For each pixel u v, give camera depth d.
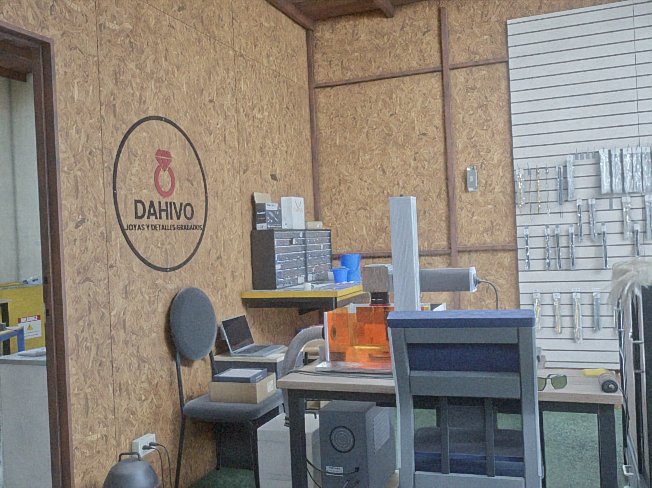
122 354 2.809
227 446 3.459
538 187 4.341
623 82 4.166
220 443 3.434
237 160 3.863
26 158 6.104
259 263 3.948
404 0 4.648
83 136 2.641
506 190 4.487
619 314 3.238
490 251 4.535
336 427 2.493
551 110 4.342
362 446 2.457
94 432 2.627
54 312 2.509
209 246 3.522
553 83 4.323
